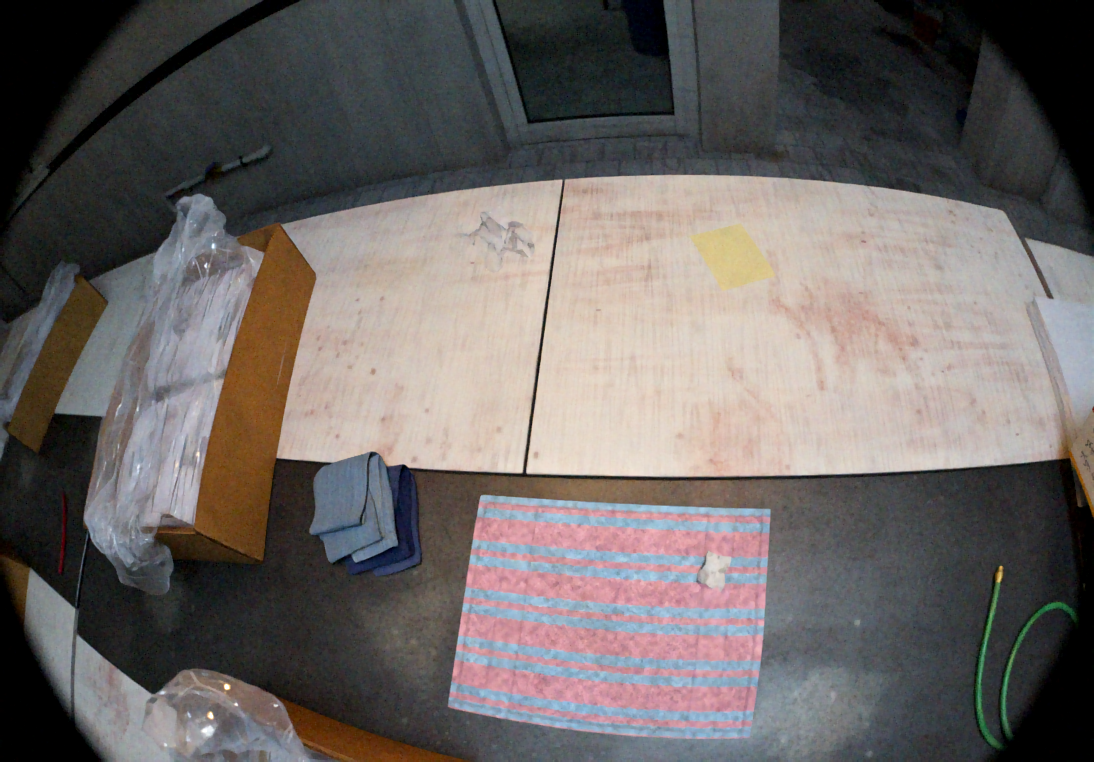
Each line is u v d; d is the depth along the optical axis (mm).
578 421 730
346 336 895
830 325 724
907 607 510
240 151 2329
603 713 536
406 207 1043
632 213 905
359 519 667
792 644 532
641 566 616
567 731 535
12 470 1044
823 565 568
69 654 671
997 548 500
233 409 700
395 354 851
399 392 812
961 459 577
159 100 1893
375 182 2581
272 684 613
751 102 1921
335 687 602
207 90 1913
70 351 1129
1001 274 697
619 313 804
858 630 516
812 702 488
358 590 668
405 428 779
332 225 1076
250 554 683
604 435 713
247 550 677
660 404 719
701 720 508
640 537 634
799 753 459
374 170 2504
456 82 2016
